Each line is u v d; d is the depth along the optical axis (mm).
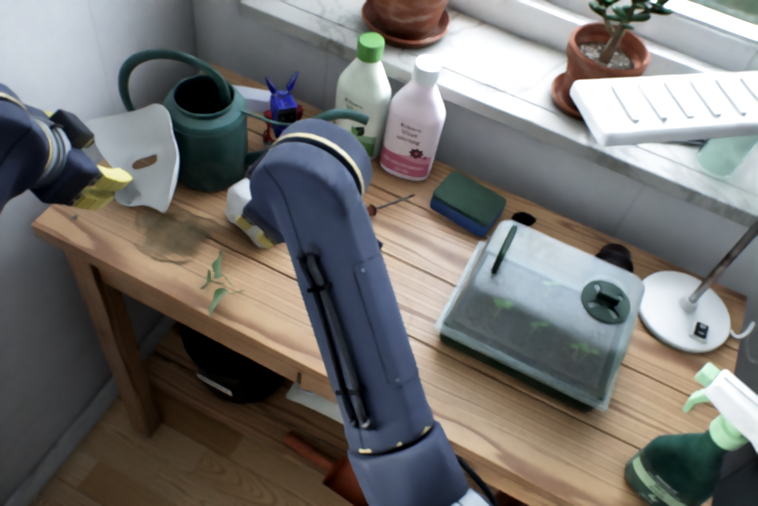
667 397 884
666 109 562
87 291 1053
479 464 823
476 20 1111
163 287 890
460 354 884
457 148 1127
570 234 1032
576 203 1096
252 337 862
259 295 900
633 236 1091
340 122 1033
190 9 1169
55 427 1369
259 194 573
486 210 997
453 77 1015
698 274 1085
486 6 1093
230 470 1475
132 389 1302
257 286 908
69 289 1203
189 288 894
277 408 1360
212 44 1213
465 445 812
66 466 1438
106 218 944
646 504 796
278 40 1137
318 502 1458
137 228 941
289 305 897
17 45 863
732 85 592
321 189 542
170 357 1397
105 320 1106
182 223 954
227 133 916
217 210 976
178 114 906
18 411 1224
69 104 997
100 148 958
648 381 895
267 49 1163
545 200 1121
